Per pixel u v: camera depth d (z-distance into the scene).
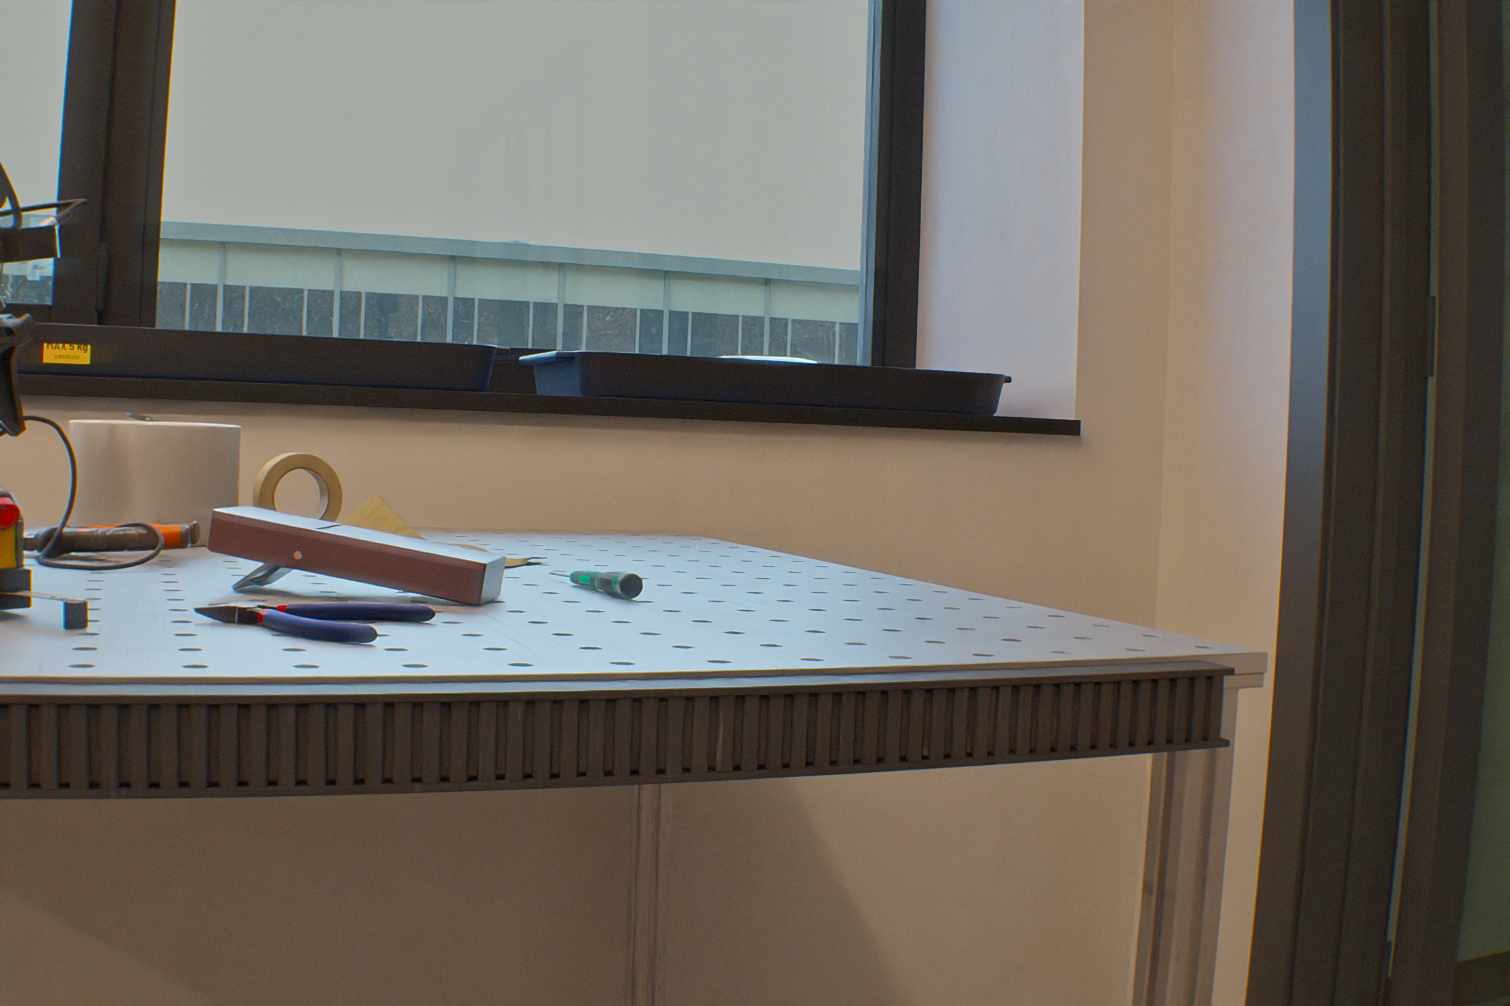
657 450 1.835
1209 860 0.877
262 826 1.683
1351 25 1.773
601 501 1.812
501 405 1.749
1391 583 1.808
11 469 1.573
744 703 0.720
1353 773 1.814
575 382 1.885
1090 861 2.083
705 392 1.897
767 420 1.866
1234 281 1.962
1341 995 1.813
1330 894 1.811
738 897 1.894
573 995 1.822
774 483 1.890
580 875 1.820
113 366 1.621
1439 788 1.806
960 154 2.340
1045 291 2.115
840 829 1.941
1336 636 1.793
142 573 1.066
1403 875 1.844
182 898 1.652
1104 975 2.102
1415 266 1.821
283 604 0.929
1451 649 1.802
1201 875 0.882
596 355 1.848
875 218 2.434
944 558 1.979
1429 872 1.809
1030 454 2.020
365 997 1.730
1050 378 2.099
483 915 1.778
